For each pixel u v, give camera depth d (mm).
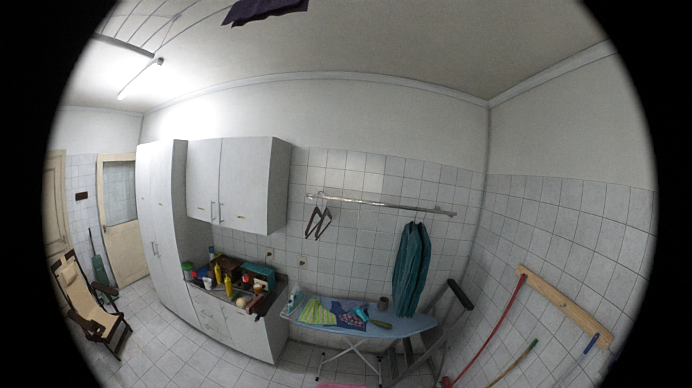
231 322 1178
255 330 1158
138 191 1096
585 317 197
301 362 1418
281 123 1358
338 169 1382
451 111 1230
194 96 1361
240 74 1177
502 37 433
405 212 1392
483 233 1246
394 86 1241
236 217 1163
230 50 802
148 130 1490
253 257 1574
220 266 1327
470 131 1240
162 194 1050
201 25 460
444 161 1303
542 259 605
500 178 1088
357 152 1351
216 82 1238
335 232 1462
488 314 931
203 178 1144
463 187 1319
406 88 1235
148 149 1005
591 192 317
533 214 732
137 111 1262
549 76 445
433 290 1480
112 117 840
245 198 1134
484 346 775
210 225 1568
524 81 656
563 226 492
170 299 1282
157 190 1052
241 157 1092
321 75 1255
